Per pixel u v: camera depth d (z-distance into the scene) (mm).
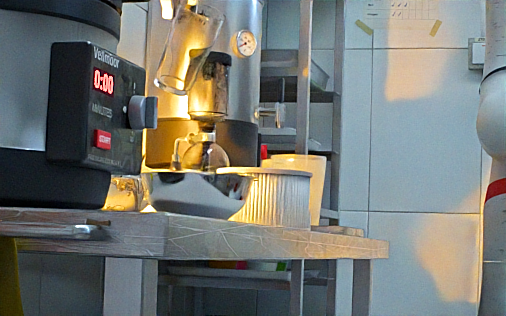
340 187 2914
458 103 2891
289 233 1351
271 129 2524
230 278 2511
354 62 2972
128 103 1173
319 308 2931
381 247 2214
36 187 1063
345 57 2980
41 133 1067
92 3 1120
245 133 2212
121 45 2429
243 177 1371
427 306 2860
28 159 1056
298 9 3025
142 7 2558
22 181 1054
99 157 1096
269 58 2549
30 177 1058
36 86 1066
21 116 1055
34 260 2010
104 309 931
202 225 989
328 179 2959
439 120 2899
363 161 2940
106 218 907
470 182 2863
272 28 3038
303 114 2461
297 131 2461
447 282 2853
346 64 2977
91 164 1082
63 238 872
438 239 2870
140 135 1211
